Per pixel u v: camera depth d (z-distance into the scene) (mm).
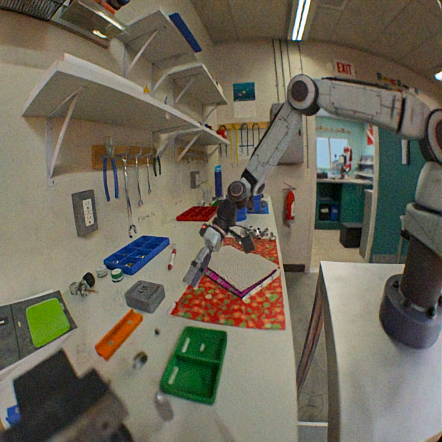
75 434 55
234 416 181
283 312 366
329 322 287
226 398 208
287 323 336
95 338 290
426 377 83
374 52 1355
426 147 147
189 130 1017
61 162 410
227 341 312
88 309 368
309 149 1993
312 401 802
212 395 210
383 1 567
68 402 76
